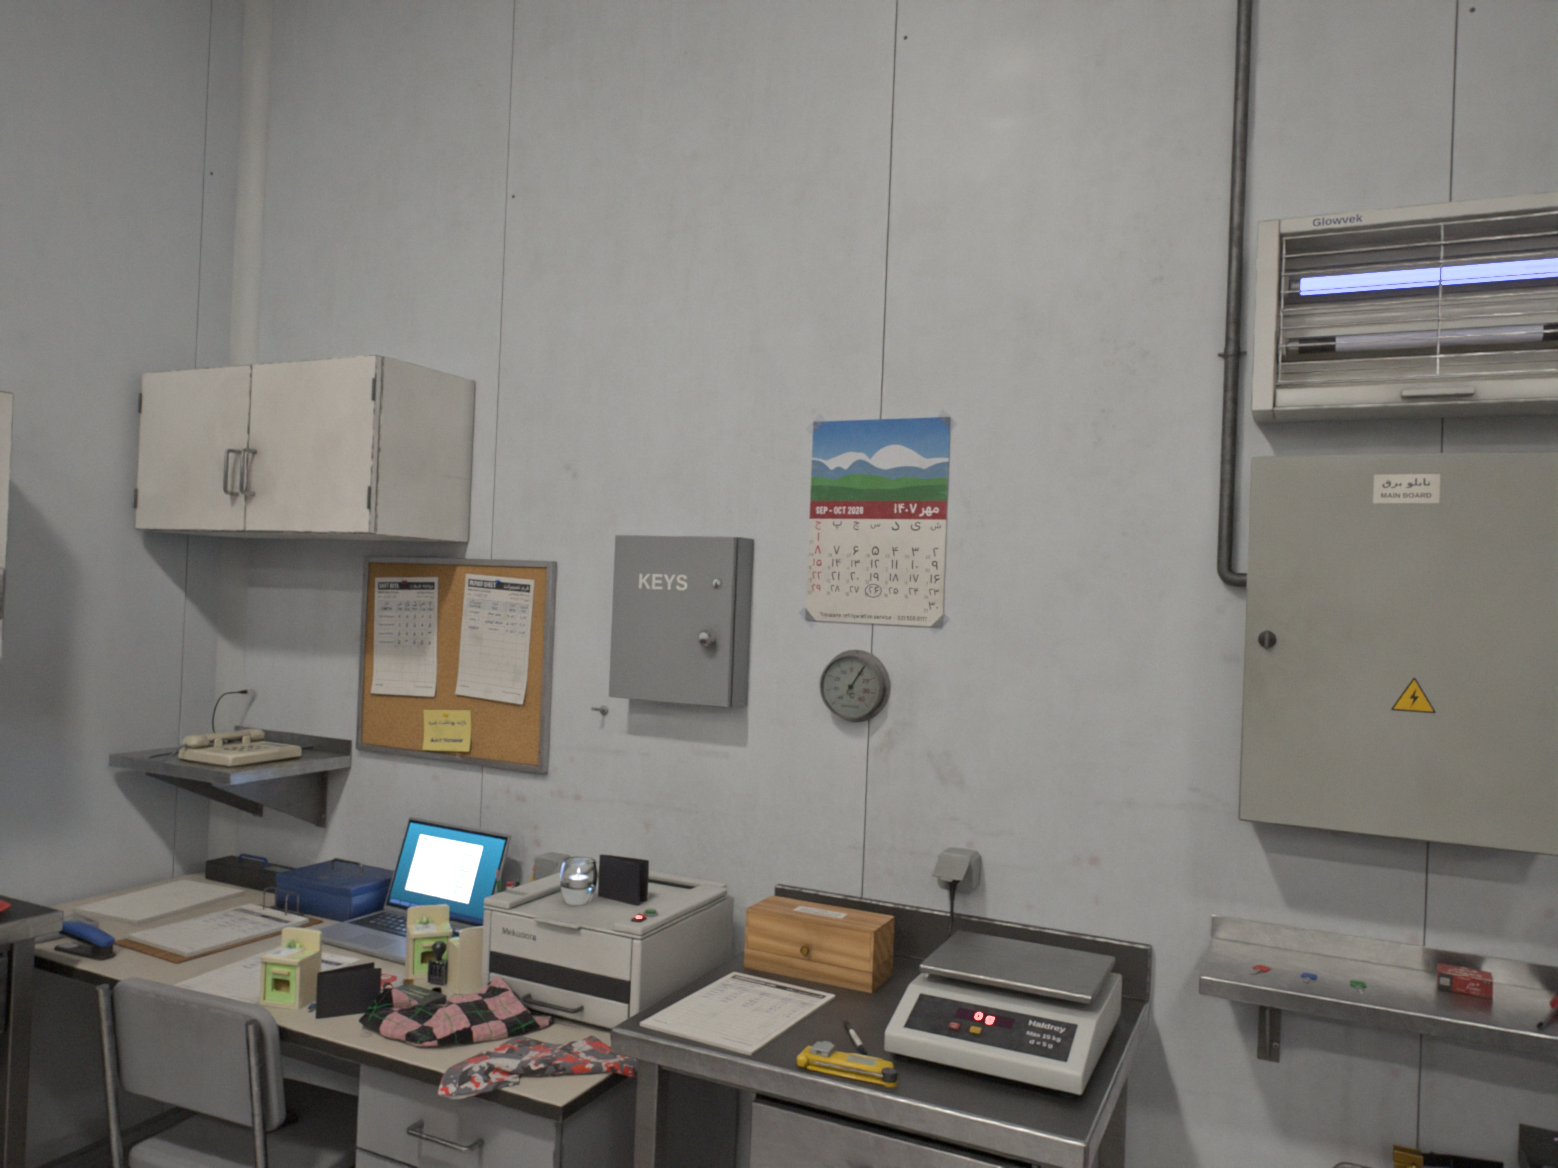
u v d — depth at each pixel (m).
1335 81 1.936
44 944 2.379
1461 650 1.696
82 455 2.705
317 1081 2.921
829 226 2.345
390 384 2.494
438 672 2.755
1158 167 2.060
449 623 2.744
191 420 2.715
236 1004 1.986
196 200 2.956
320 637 2.955
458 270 2.781
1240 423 1.989
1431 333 1.802
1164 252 2.052
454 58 2.803
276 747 2.778
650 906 2.178
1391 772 1.733
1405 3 1.892
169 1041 2.049
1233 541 1.989
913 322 2.259
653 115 2.542
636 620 2.419
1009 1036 1.669
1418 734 1.718
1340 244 1.891
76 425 2.689
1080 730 2.096
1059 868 2.107
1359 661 1.756
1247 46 1.971
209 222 2.993
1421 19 1.881
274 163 3.075
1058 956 1.888
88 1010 2.763
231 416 2.654
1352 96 1.924
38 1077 2.658
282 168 3.061
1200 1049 1.992
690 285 2.488
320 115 3.003
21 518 2.582
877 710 2.266
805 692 2.342
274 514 2.583
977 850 2.176
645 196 2.546
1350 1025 1.891
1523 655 1.662
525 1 2.709
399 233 2.869
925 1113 1.566
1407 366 1.851
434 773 2.775
